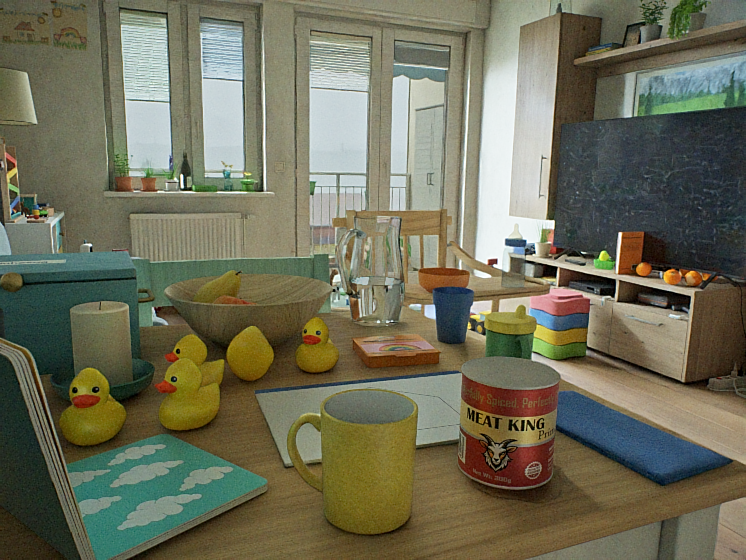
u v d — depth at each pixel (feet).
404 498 1.606
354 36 16.282
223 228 15.203
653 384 10.115
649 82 12.207
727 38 10.485
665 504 1.830
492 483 1.842
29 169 13.587
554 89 13.214
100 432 2.046
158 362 2.980
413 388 2.637
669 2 11.737
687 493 1.862
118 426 2.108
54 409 2.375
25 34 13.109
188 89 14.913
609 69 13.144
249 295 3.712
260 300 3.707
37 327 2.721
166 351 3.164
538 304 11.585
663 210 10.915
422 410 2.392
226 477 1.813
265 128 15.499
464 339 3.434
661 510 1.827
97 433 2.041
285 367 2.941
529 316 2.909
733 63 10.555
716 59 10.818
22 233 10.694
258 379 2.764
